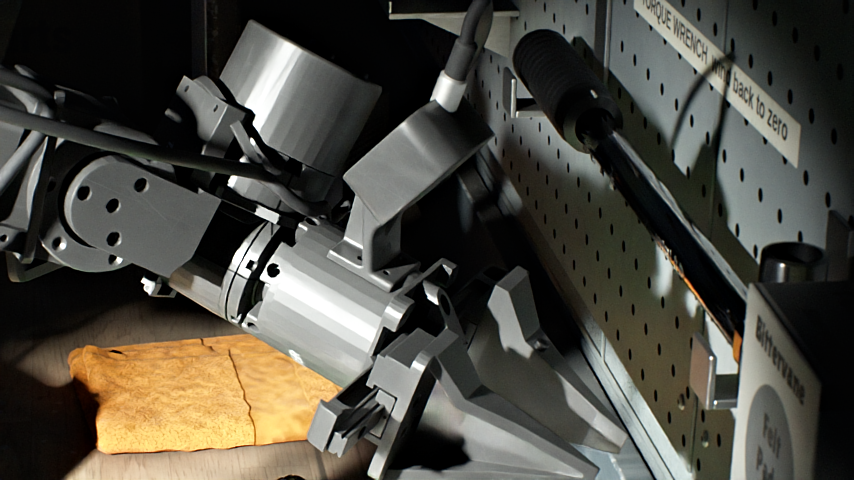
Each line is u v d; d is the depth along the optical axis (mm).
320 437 765
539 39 1115
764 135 847
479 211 1517
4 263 1668
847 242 751
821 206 785
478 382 798
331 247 829
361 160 791
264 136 825
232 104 830
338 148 838
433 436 814
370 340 813
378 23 2007
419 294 821
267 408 1379
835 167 768
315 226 837
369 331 813
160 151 767
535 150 1285
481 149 1593
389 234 826
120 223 797
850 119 750
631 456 1150
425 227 1741
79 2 1953
